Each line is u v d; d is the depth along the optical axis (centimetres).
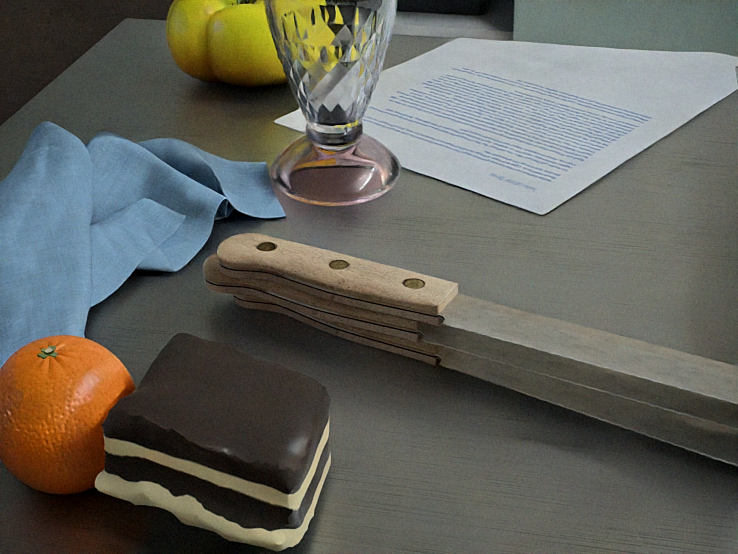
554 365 55.8
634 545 48.5
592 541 48.8
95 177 70.0
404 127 82.3
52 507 50.9
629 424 54.1
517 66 91.3
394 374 58.6
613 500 50.8
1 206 65.5
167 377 48.5
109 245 66.8
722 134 81.0
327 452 50.6
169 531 49.6
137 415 46.3
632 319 62.3
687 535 48.9
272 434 46.4
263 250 61.5
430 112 84.3
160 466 46.7
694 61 91.9
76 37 226.0
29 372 49.1
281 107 85.7
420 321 58.3
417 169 76.9
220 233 70.5
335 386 57.8
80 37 225.8
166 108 85.9
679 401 53.4
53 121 84.3
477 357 58.5
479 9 220.9
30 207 65.4
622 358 54.1
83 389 49.0
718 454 52.2
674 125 82.0
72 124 83.8
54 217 65.2
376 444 54.1
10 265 63.0
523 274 66.2
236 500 46.3
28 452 48.9
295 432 46.8
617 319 62.3
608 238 69.4
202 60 86.5
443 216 71.9
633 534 49.1
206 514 46.5
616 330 61.5
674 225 70.6
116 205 70.0
